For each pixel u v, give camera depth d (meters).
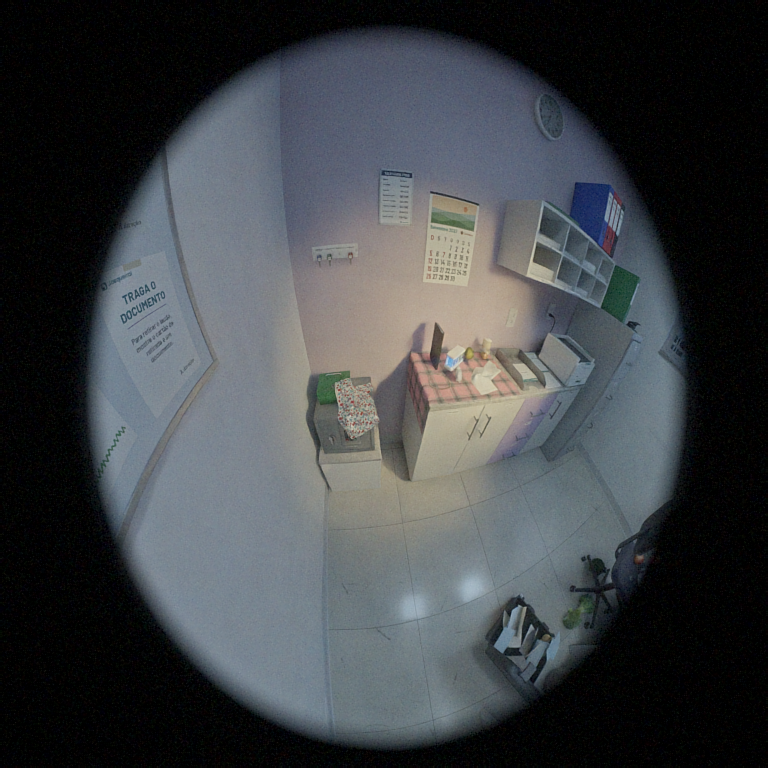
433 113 0.447
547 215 0.592
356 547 1.088
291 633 0.395
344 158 0.553
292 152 0.488
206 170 0.182
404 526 1.204
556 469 1.421
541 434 1.372
